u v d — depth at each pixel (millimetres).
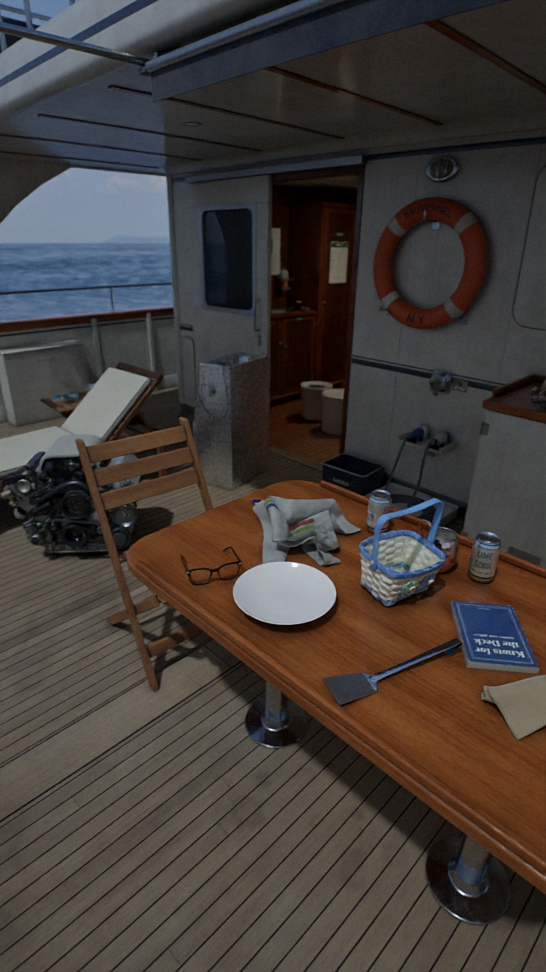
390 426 3374
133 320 5329
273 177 3448
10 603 2366
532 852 698
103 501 1891
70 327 4889
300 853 1402
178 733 1752
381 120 2527
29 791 1546
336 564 1384
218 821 1480
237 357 3401
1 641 2139
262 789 1573
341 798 1549
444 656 1076
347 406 3574
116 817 1483
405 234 2919
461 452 3067
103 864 1365
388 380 3283
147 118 2551
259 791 1566
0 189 3850
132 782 1585
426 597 1258
